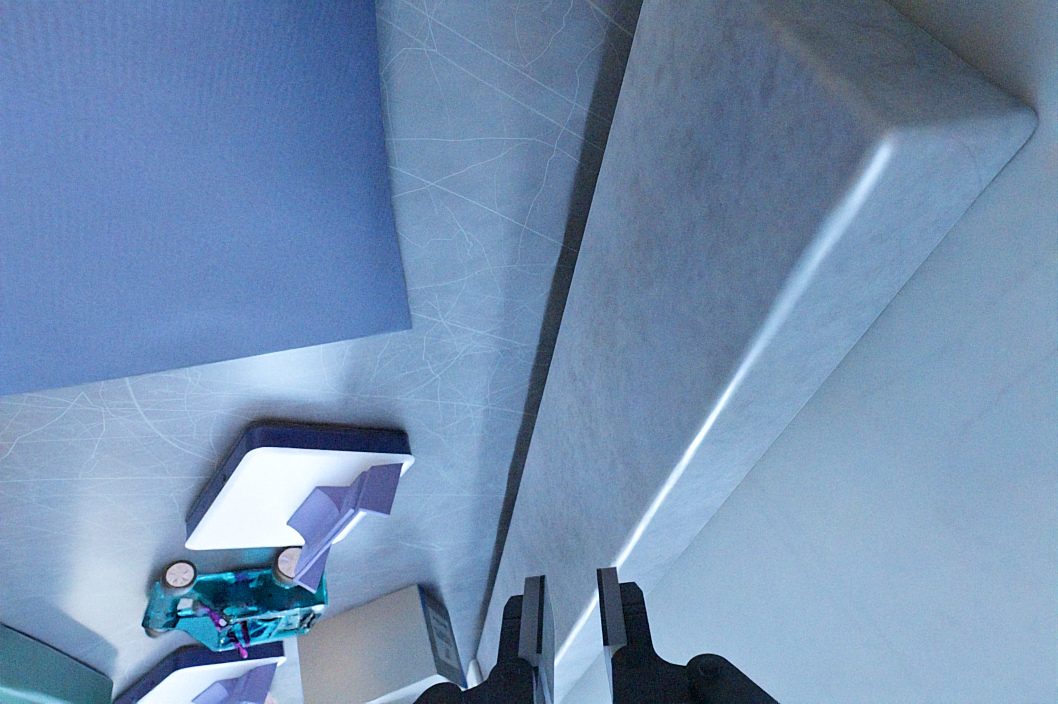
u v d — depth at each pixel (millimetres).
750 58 145
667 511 243
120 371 260
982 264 146
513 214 279
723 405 184
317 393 330
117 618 449
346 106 206
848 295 156
